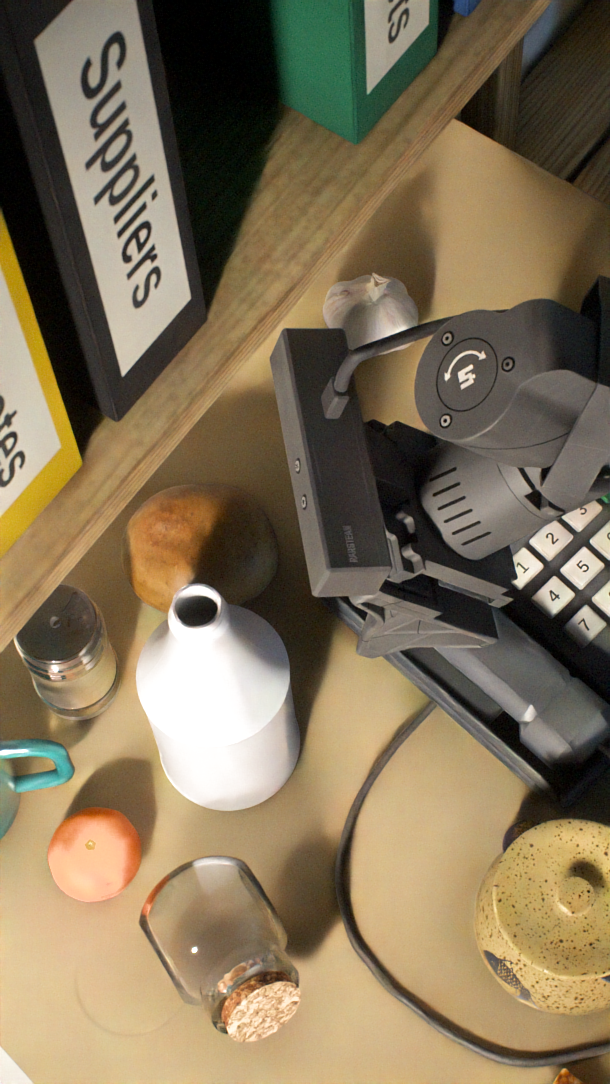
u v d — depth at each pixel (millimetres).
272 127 800
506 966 1076
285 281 770
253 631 1072
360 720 1203
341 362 908
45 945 1158
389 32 759
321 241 776
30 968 1153
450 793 1181
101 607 1244
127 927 1159
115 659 1207
